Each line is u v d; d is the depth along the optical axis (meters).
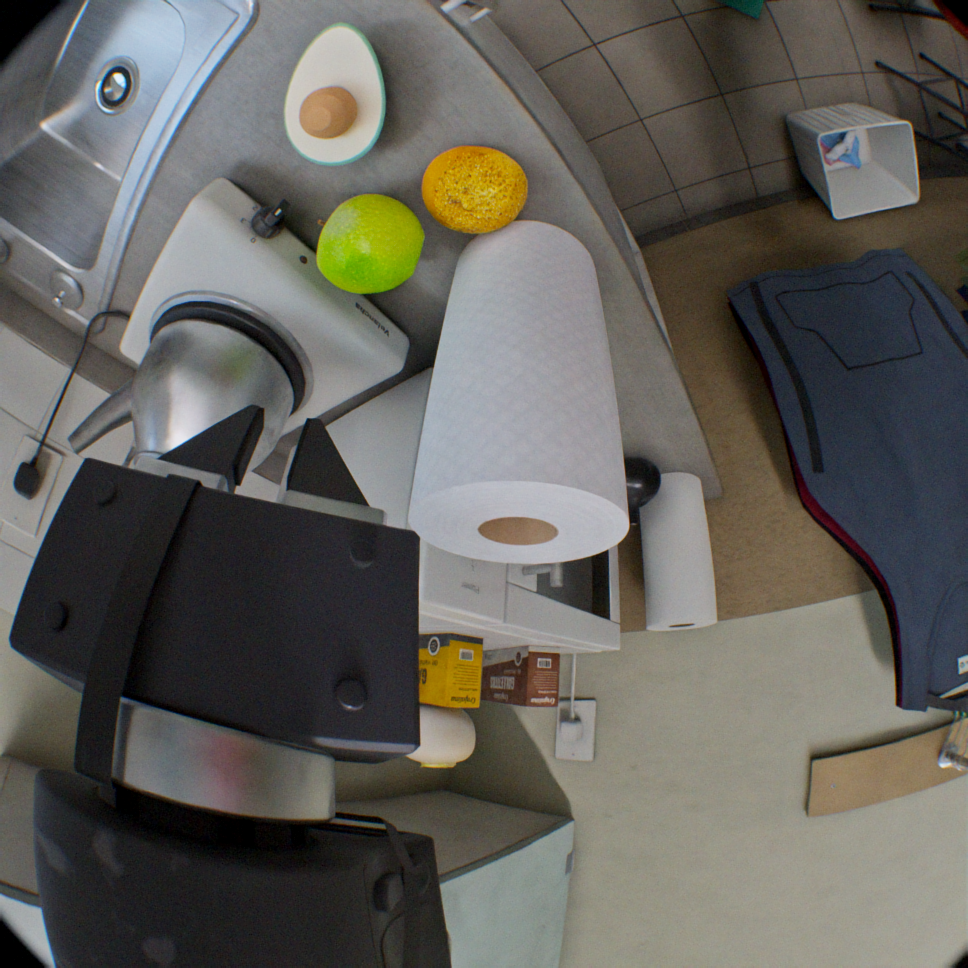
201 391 0.261
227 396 0.277
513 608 0.399
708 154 0.793
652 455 0.584
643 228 1.068
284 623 0.070
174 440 0.257
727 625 0.600
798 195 0.781
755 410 0.706
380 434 0.430
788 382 0.578
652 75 0.617
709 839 0.448
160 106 0.137
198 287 0.258
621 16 0.475
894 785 0.293
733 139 0.726
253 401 0.298
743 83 0.559
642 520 0.644
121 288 0.296
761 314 0.649
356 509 0.113
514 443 0.189
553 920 0.445
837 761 0.378
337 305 0.304
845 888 0.252
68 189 0.204
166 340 0.255
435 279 0.340
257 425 0.122
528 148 0.225
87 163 0.214
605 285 0.334
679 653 0.630
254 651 0.064
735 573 0.626
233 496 0.081
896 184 0.537
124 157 0.242
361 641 0.075
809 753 0.425
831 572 0.521
